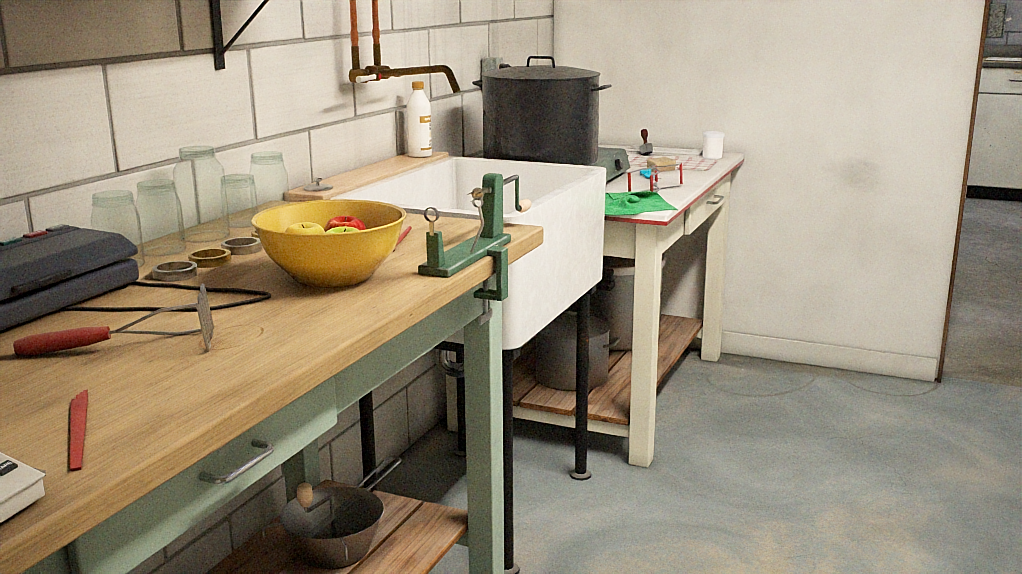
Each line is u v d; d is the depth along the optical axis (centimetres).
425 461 293.2
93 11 172.9
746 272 365.0
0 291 138.0
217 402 117.4
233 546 227.2
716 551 246.2
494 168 271.1
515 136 271.3
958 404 329.5
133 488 101.7
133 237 187.7
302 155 234.3
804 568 238.8
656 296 274.7
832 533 253.8
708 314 363.2
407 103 268.0
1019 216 586.2
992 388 342.0
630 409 285.4
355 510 209.5
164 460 105.5
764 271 362.2
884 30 324.1
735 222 361.5
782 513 263.4
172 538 116.5
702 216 312.6
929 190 332.1
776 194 352.8
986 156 618.9
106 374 125.9
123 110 181.8
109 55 177.3
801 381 349.2
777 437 306.9
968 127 322.1
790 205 351.9
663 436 308.2
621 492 274.9
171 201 196.0
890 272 344.5
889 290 346.3
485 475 207.4
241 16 208.6
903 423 315.8
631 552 246.1
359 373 155.0
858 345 355.9
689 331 357.9
